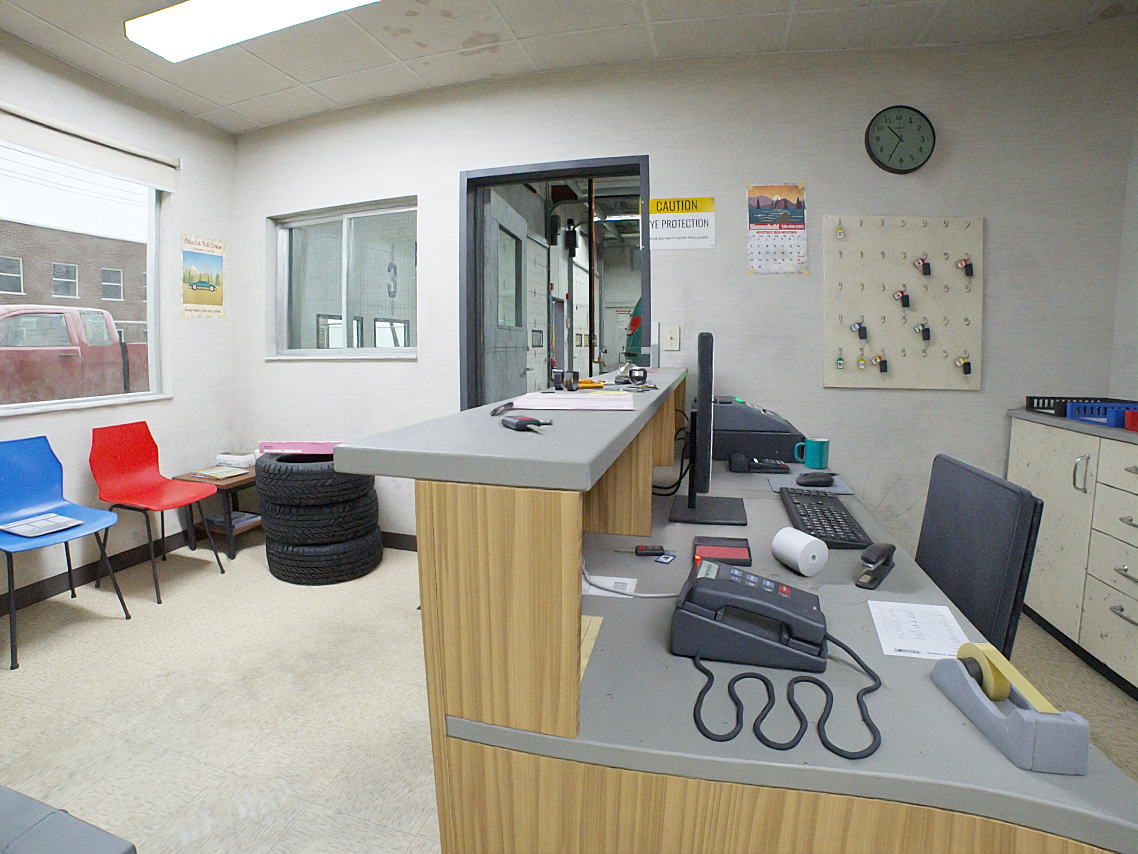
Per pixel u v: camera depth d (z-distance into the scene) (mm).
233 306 3488
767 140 2547
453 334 3068
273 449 2918
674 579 983
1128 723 1525
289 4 1946
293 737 1551
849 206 2472
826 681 635
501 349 3459
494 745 583
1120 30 2101
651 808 539
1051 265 2237
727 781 515
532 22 2308
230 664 1924
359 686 1859
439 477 570
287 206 3311
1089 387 2233
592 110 2763
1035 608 2035
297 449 2927
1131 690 1637
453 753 599
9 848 387
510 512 553
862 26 2188
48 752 1412
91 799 1262
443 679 592
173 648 1994
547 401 1067
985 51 2232
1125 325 2126
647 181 2720
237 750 1467
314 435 3377
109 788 1295
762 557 1070
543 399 1110
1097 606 1709
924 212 2377
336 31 2290
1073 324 2231
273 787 1337
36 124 2226
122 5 1961
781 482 1655
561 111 2806
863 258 2462
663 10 2189
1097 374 2220
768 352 2638
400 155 3072
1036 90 2192
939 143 2326
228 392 3500
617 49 2552
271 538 2794
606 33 2401
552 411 921
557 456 547
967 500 1142
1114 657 1638
